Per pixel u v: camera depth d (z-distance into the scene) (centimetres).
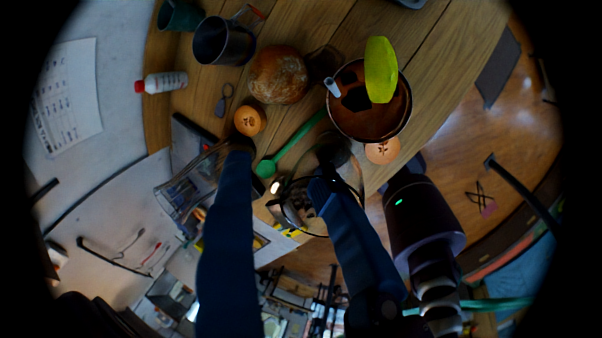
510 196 58.2
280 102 20.5
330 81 9.1
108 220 23.2
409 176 53.5
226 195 7.5
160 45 17.8
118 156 23.2
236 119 26.0
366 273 6.8
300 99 21.1
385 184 93.1
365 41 15.3
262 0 14.8
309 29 16.5
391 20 12.0
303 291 245.1
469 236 104.1
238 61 19.6
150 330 31.8
